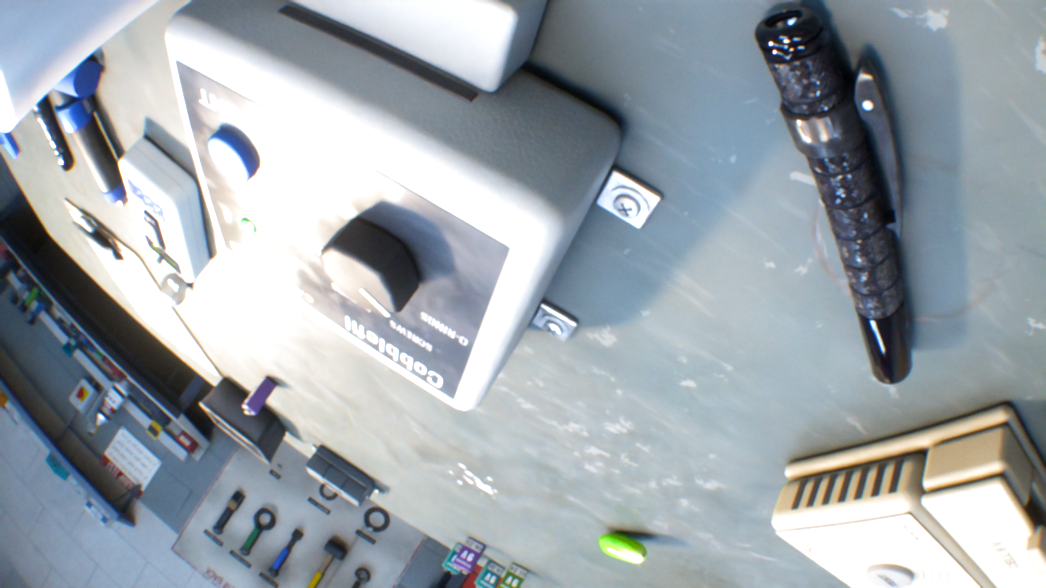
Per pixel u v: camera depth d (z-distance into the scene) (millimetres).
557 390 328
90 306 2717
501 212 152
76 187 575
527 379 335
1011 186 116
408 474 679
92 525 2252
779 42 111
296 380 612
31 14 108
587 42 158
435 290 196
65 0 118
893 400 201
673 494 364
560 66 169
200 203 385
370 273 177
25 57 117
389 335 244
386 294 183
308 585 2391
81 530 2219
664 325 240
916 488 187
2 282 2220
